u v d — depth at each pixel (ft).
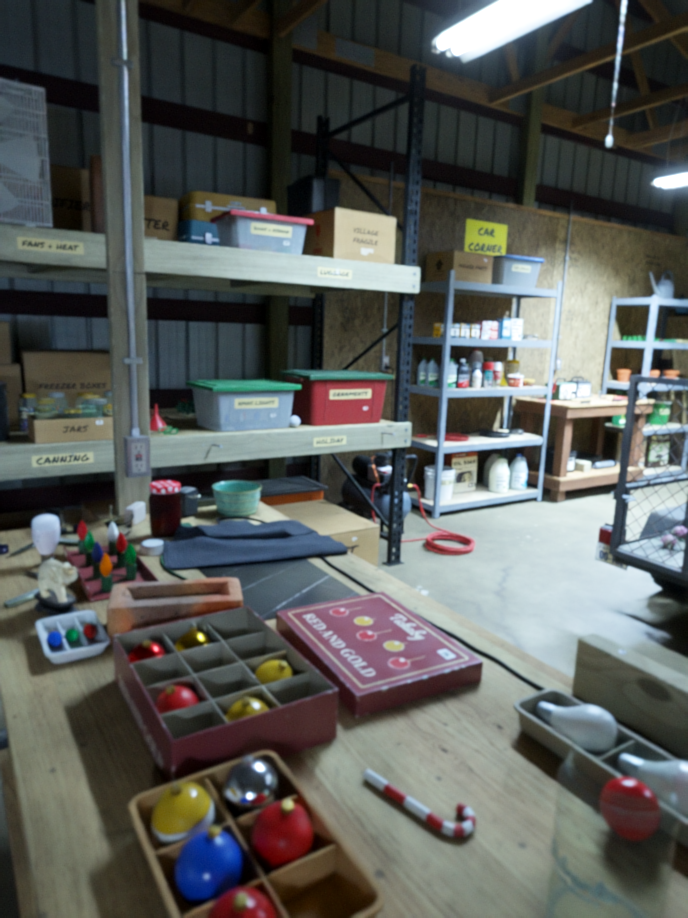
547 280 18.622
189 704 2.556
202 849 1.807
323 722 2.586
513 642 9.508
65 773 2.385
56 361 10.260
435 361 16.927
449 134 16.365
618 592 11.542
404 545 13.729
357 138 14.987
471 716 2.829
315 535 5.242
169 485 5.023
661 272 21.477
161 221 10.874
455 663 3.068
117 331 5.302
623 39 13.271
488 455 18.665
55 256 8.256
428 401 17.055
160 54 12.384
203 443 9.822
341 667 2.996
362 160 15.023
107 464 9.104
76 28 11.595
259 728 2.421
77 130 11.912
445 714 2.838
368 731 2.698
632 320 21.119
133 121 5.070
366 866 2.014
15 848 4.403
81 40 11.631
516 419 19.018
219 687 2.821
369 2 14.511
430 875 1.988
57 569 3.619
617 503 9.577
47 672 3.071
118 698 2.876
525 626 10.051
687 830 2.105
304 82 14.037
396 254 15.631
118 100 4.985
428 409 17.107
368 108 14.991
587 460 19.270
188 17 12.411
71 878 1.934
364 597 3.801
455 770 2.473
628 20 18.708
